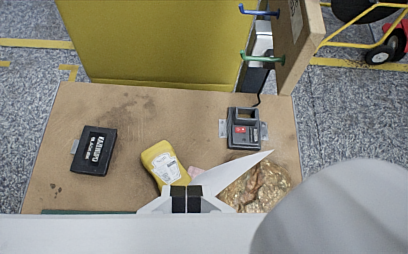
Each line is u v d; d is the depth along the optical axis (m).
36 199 0.607
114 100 0.724
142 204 0.610
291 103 0.741
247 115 0.694
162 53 1.388
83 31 1.285
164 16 1.201
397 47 1.705
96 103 0.718
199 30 1.259
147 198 0.616
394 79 1.761
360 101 1.676
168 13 1.187
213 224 0.126
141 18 1.214
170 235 0.119
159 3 1.147
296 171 0.658
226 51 1.365
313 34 0.284
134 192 0.621
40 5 1.928
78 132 0.680
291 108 0.734
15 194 1.359
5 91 1.613
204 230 0.122
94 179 0.631
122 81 1.588
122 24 1.244
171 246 0.112
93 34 1.299
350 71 1.774
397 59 1.726
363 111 1.646
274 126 0.708
